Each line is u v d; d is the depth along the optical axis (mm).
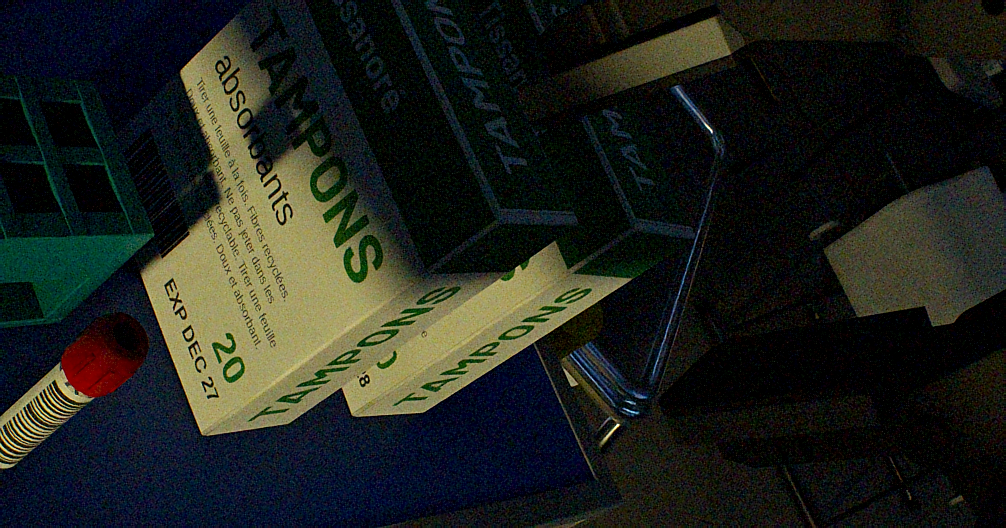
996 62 3719
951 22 129
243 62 434
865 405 165
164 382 448
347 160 408
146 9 550
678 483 2660
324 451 493
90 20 517
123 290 456
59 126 407
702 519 2657
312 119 416
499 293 474
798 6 145
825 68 5452
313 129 416
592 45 171
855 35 142
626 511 2455
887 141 5629
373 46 401
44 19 495
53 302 412
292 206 421
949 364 157
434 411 558
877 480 3496
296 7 420
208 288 444
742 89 4384
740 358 192
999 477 161
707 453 2824
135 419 429
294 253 421
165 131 457
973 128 6778
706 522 2663
